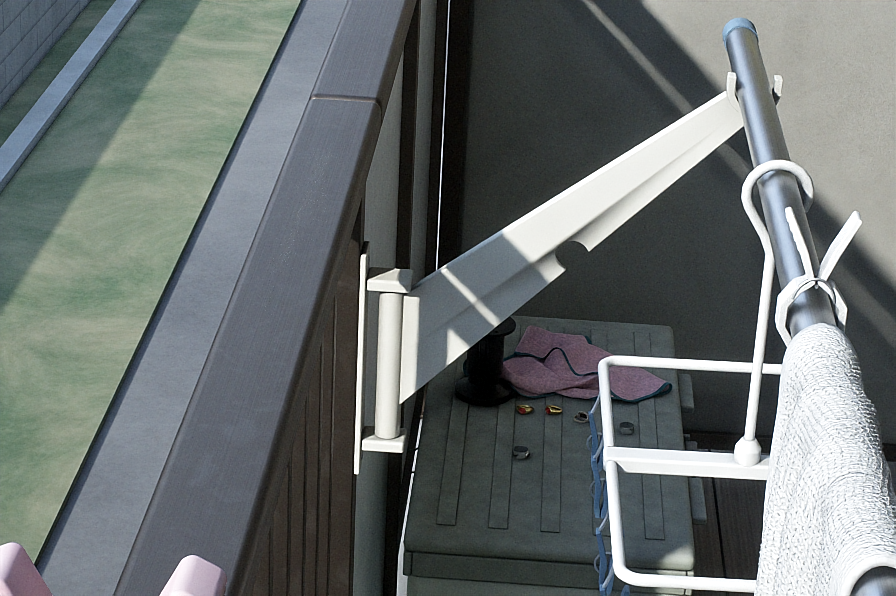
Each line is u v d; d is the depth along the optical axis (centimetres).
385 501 280.3
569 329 310.3
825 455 116.1
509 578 252.6
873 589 103.0
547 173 345.4
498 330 281.8
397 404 196.0
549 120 341.7
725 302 352.8
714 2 332.0
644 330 311.3
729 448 362.5
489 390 285.4
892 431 360.6
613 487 163.8
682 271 351.0
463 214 349.3
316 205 160.0
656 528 255.9
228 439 123.7
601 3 333.2
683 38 334.7
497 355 283.8
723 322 354.3
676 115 340.0
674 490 265.5
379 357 194.2
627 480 267.4
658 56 336.2
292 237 153.7
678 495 264.4
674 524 257.4
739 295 352.1
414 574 253.2
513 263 189.7
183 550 111.7
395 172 256.2
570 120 341.4
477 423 280.4
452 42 336.1
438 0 328.9
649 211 347.0
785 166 158.3
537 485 265.1
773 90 181.9
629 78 338.0
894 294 350.3
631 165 185.2
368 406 236.1
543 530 254.2
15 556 87.0
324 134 175.5
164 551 111.5
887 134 339.1
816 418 120.4
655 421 283.0
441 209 347.8
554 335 303.4
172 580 86.7
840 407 119.9
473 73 339.2
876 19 331.5
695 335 355.6
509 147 344.0
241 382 130.9
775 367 186.1
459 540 251.6
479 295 191.2
